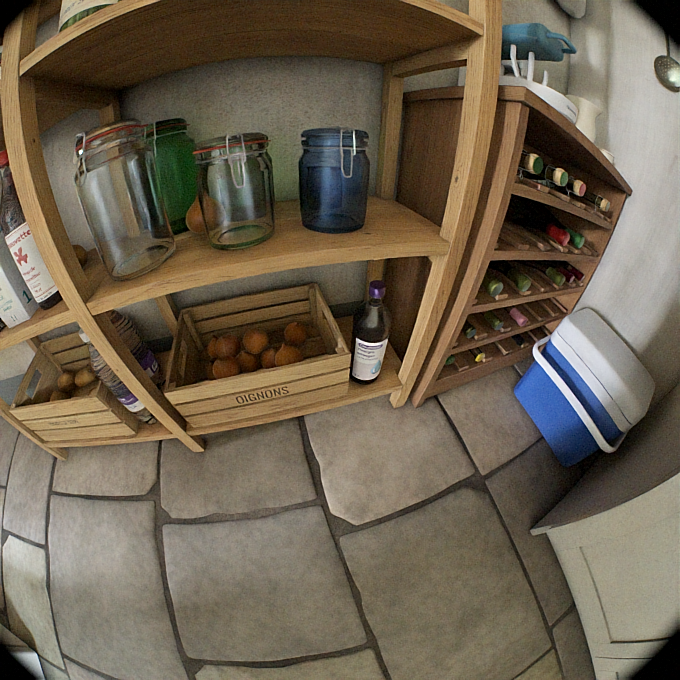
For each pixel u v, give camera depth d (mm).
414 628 277
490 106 196
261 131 384
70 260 198
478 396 726
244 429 643
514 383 757
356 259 328
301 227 366
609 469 333
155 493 478
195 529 431
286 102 352
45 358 458
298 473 564
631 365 366
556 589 250
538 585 281
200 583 335
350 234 347
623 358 385
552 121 185
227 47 194
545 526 354
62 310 224
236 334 694
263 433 639
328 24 160
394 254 339
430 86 365
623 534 145
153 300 561
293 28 167
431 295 433
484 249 350
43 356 449
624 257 417
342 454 603
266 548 424
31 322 206
